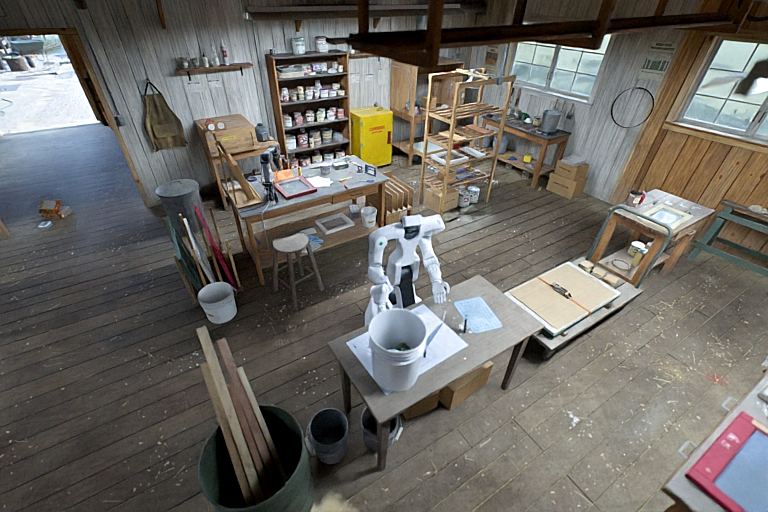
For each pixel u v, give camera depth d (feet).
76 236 14.858
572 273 10.978
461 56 21.610
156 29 13.759
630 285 11.104
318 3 16.161
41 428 8.487
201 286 12.050
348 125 18.891
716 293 12.469
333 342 7.447
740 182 13.372
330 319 11.320
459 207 17.105
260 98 16.953
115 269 13.171
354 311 11.608
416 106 19.419
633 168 16.206
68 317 11.268
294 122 17.957
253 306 11.737
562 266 11.248
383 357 5.995
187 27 14.204
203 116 16.095
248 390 6.697
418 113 19.391
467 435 8.436
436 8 4.802
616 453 8.153
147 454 8.025
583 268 11.737
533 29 6.438
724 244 14.322
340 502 7.316
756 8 11.753
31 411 8.815
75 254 13.873
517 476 7.740
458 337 7.582
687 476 5.145
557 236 15.210
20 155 21.627
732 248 14.154
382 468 7.720
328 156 19.432
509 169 20.698
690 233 12.026
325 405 9.000
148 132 15.150
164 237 14.857
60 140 23.738
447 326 7.824
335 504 7.277
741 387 9.554
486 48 20.781
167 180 16.682
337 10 11.484
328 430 8.279
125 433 8.396
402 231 7.938
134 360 10.008
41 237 14.770
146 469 7.787
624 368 9.967
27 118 27.385
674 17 8.471
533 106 19.407
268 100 17.203
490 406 9.026
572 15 16.411
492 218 16.327
